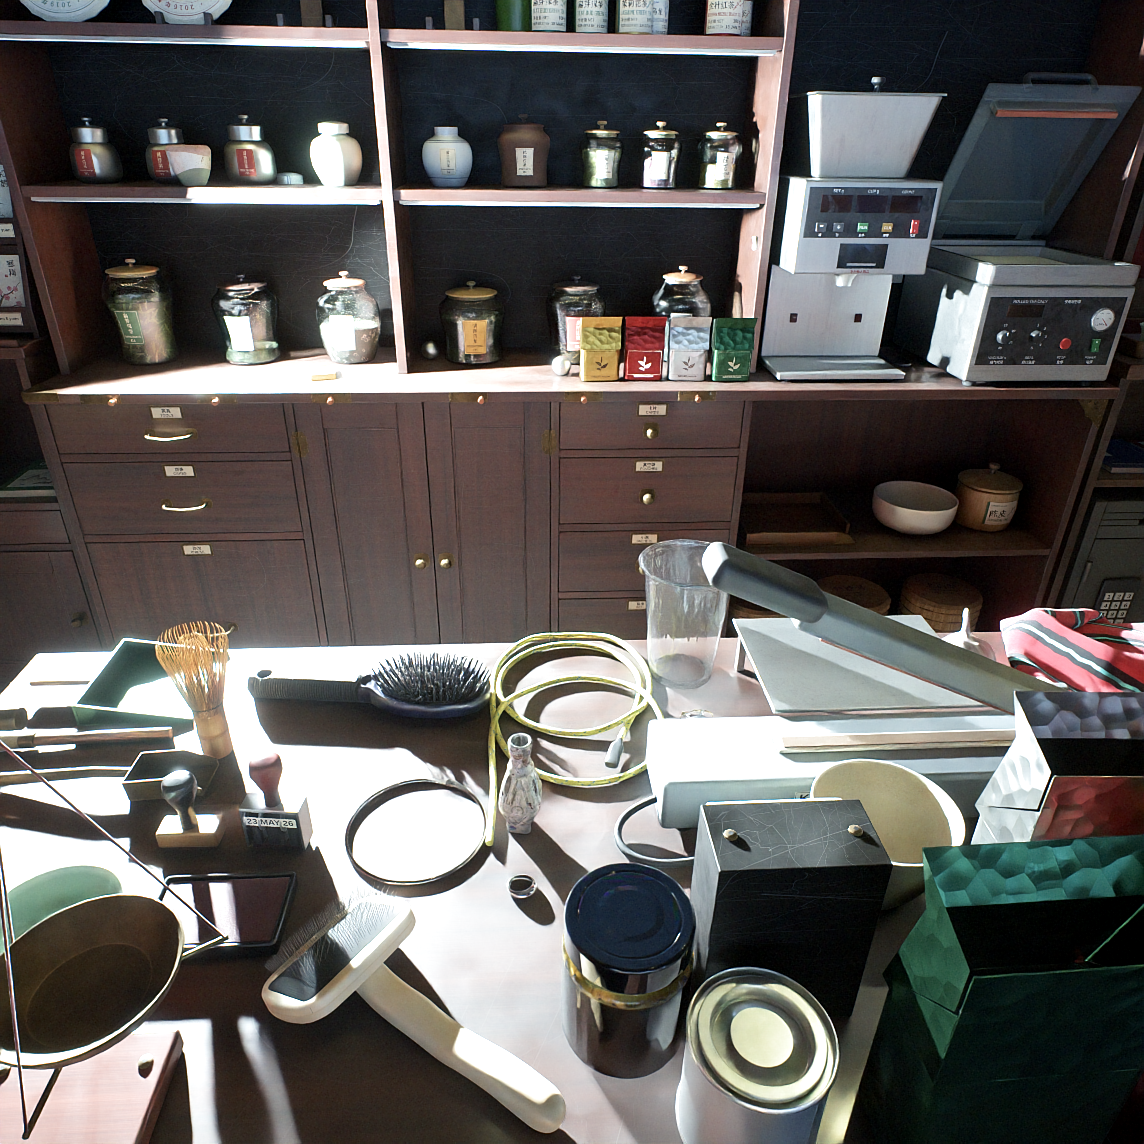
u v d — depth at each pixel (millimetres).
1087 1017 355
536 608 1962
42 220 1668
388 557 1882
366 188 1653
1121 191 1724
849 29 1768
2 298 1764
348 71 1748
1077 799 450
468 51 1689
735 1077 391
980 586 2283
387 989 489
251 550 1845
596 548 1896
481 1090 458
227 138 1793
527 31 1644
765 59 1675
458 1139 436
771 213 1697
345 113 1784
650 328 1735
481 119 1805
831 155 1627
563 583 1935
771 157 1648
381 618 1957
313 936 532
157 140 1656
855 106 1573
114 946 417
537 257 1947
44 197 1613
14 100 1582
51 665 814
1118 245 1840
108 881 561
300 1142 433
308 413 1707
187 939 529
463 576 1917
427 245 1920
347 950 497
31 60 1640
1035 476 2031
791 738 645
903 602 2236
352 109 1782
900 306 2035
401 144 1776
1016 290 1668
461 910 564
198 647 647
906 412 2186
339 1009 499
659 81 1792
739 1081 390
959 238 1970
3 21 1471
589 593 1952
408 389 1699
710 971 470
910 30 1776
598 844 618
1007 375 1752
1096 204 1798
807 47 1779
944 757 633
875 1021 497
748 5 1656
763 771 617
